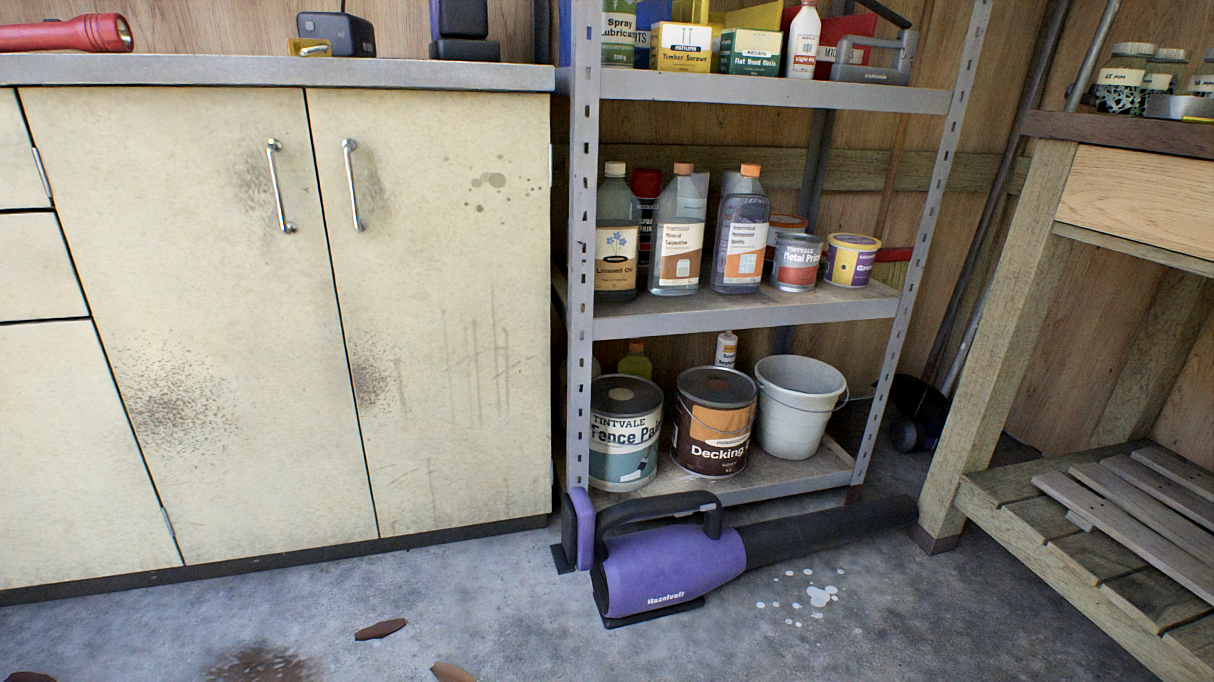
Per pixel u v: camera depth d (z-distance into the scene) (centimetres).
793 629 102.1
